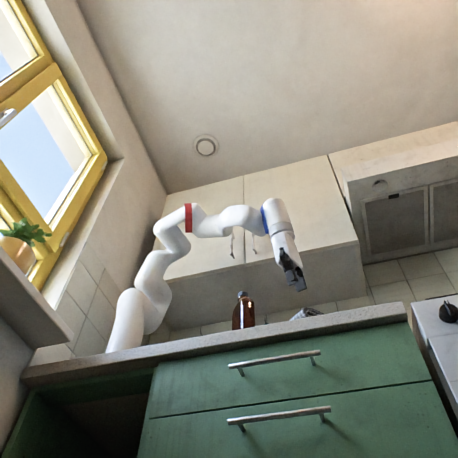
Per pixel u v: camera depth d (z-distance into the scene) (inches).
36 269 55.56
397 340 34.40
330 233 63.20
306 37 80.62
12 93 58.74
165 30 80.55
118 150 82.49
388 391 31.32
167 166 99.10
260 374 35.82
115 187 76.05
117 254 70.83
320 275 64.94
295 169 81.17
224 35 80.81
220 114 90.74
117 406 45.97
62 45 70.53
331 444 29.60
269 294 67.91
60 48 70.84
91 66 77.89
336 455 28.94
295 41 81.12
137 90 87.98
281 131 92.79
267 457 30.24
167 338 73.28
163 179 101.37
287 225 49.26
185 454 32.28
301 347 36.70
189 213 57.30
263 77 85.57
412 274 67.89
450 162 60.05
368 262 72.43
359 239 69.32
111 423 48.37
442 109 88.67
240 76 85.57
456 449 27.03
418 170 61.00
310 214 68.42
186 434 33.56
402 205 64.58
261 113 90.34
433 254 69.86
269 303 69.24
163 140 94.95
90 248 62.21
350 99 87.89
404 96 87.18
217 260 66.39
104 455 52.24
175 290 67.95
